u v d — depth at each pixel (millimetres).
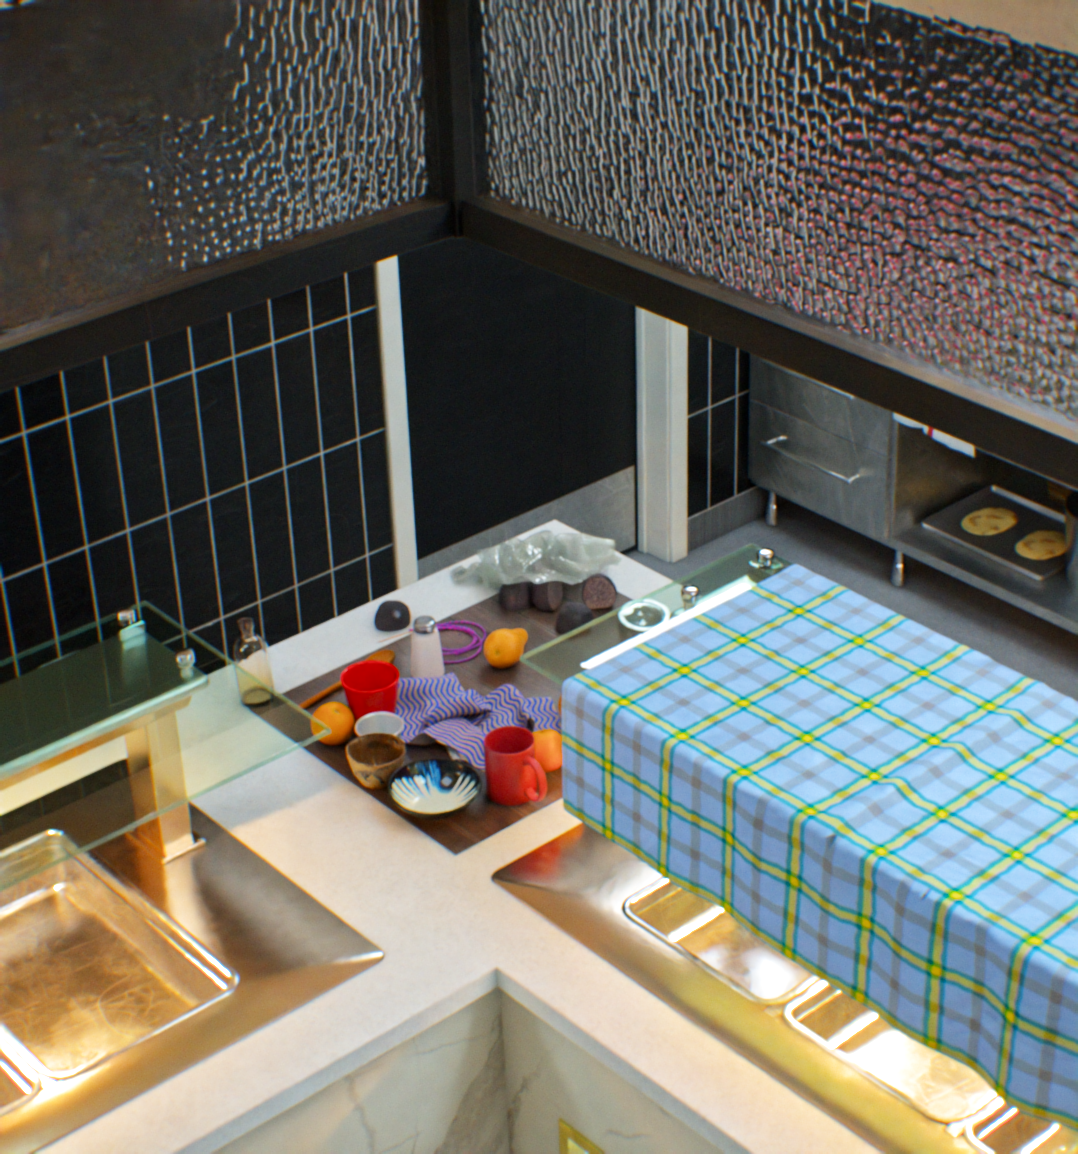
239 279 2403
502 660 3795
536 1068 3207
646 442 5844
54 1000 3237
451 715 3641
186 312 2371
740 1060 2960
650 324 5661
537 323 5455
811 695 3064
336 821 3458
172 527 4784
